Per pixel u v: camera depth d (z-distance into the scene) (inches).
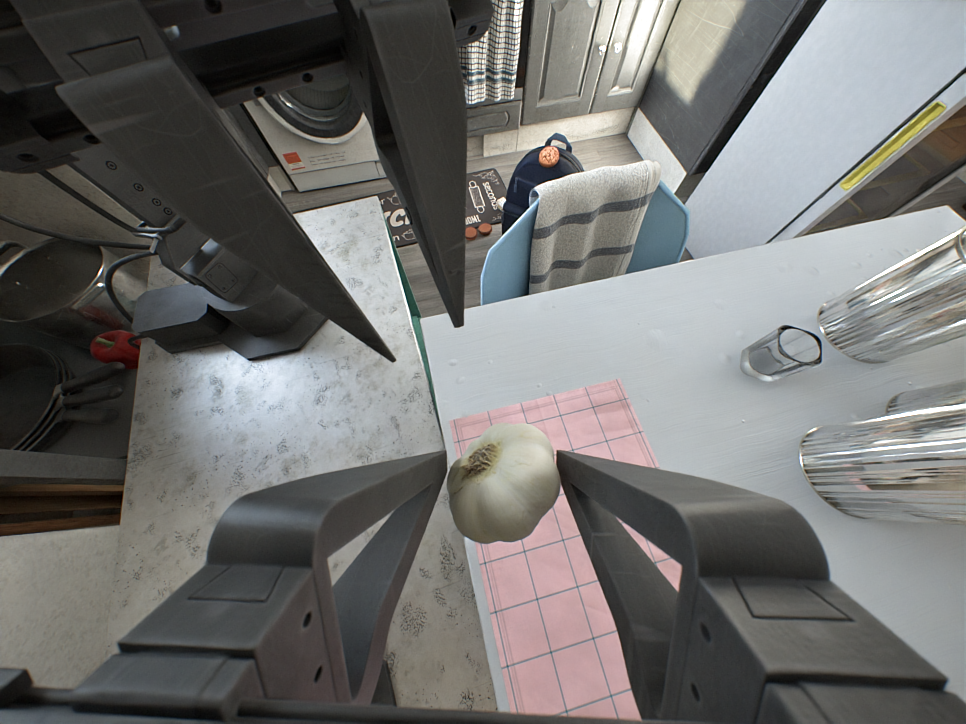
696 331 16.83
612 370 15.97
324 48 3.56
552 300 17.64
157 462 17.66
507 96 54.39
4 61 2.33
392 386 19.37
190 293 19.56
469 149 65.41
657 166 16.85
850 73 31.24
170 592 15.28
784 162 38.50
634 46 54.30
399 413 18.70
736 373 15.88
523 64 52.71
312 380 19.54
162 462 17.66
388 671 14.00
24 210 26.37
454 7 3.84
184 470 17.49
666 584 2.92
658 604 2.76
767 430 14.75
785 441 14.55
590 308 17.42
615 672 11.34
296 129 50.89
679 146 56.82
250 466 17.56
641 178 16.64
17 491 29.32
